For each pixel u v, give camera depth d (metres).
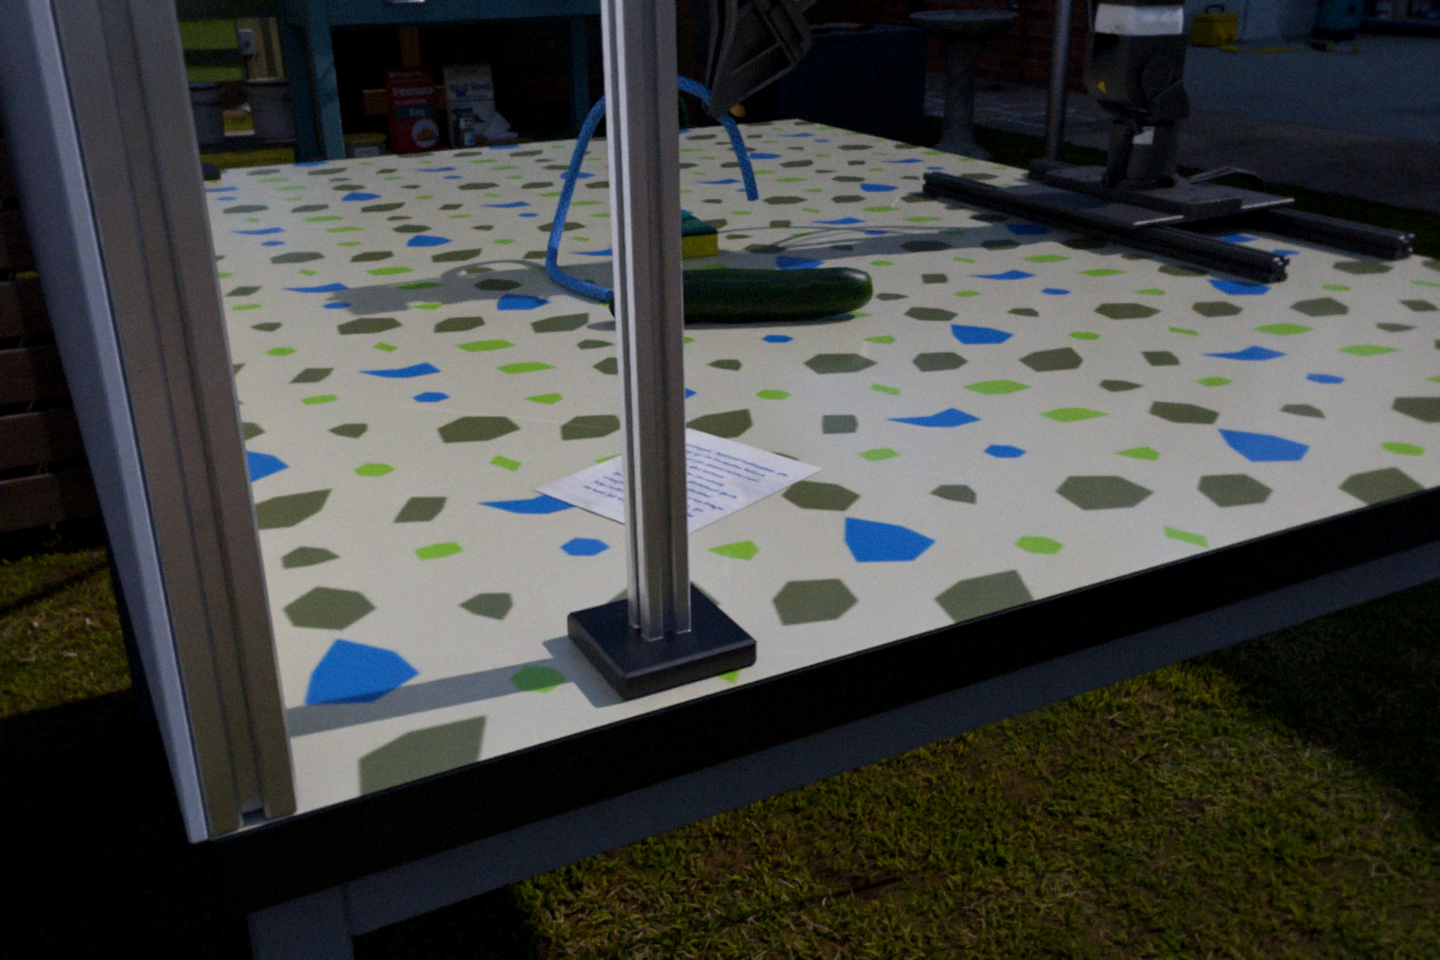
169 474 0.410
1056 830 1.613
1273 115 7.013
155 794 1.703
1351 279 1.107
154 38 0.370
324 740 0.509
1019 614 0.601
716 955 1.428
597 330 1.008
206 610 0.430
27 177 0.777
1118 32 1.238
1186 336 0.970
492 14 4.693
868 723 0.594
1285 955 1.420
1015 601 0.602
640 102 0.473
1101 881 1.528
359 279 1.162
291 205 1.468
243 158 6.262
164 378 0.401
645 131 0.477
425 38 5.560
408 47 5.340
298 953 0.497
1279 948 1.429
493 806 0.504
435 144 5.104
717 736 0.543
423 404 0.860
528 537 0.672
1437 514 0.723
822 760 0.589
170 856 1.596
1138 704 1.865
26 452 2.279
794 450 0.776
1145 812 1.643
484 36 5.649
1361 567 0.725
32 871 1.578
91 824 1.651
